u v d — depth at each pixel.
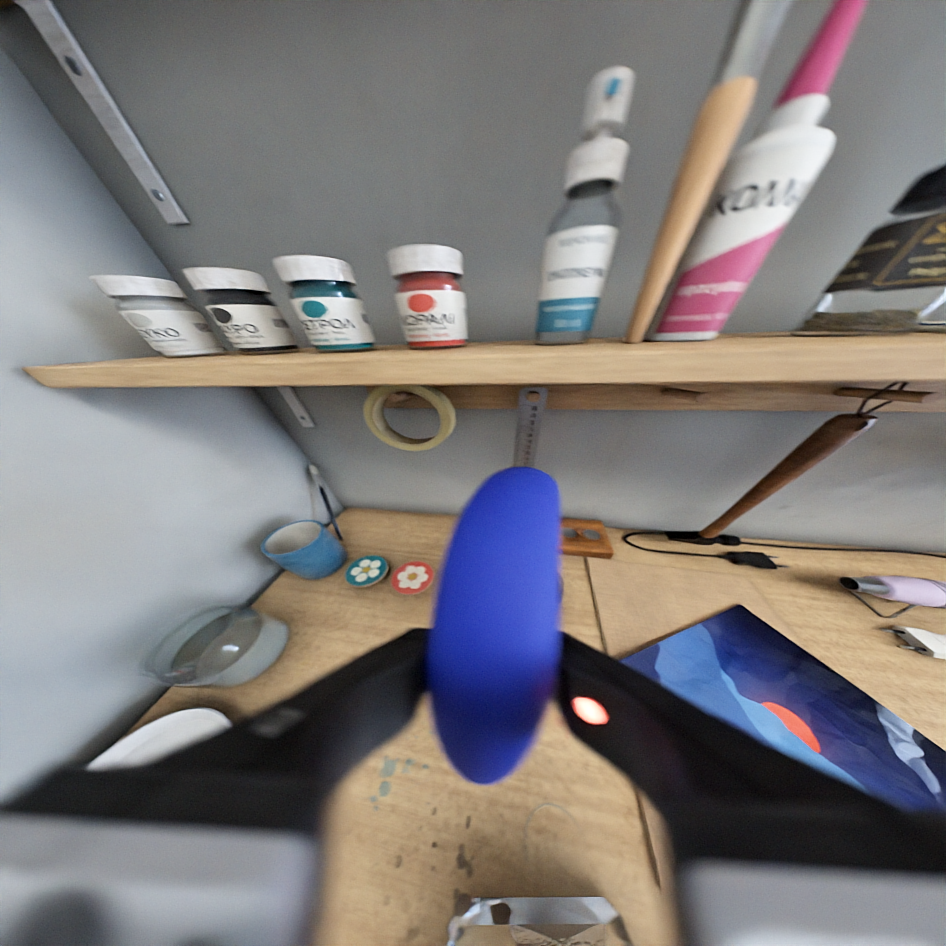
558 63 0.137
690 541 0.355
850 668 0.253
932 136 0.137
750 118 0.140
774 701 0.230
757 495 0.279
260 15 0.139
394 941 0.147
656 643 0.270
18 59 0.162
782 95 0.093
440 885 0.162
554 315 0.142
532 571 0.075
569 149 0.157
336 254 0.213
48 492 0.190
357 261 0.215
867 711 0.223
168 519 0.258
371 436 0.365
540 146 0.157
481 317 0.232
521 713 0.062
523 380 0.123
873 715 0.220
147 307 0.170
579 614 0.310
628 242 0.183
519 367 0.119
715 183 0.107
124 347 0.220
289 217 0.200
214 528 0.300
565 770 0.202
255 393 0.333
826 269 0.178
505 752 0.062
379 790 0.196
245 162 0.181
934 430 0.247
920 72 0.125
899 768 0.194
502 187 0.172
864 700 0.229
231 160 0.181
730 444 0.291
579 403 0.263
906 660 0.257
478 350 0.144
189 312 0.185
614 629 0.290
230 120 0.168
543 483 0.111
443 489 0.434
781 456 0.293
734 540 0.343
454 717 0.064
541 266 0.200
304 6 0.135
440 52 0.139
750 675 0.248
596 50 0.133
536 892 0.159
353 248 0.208
